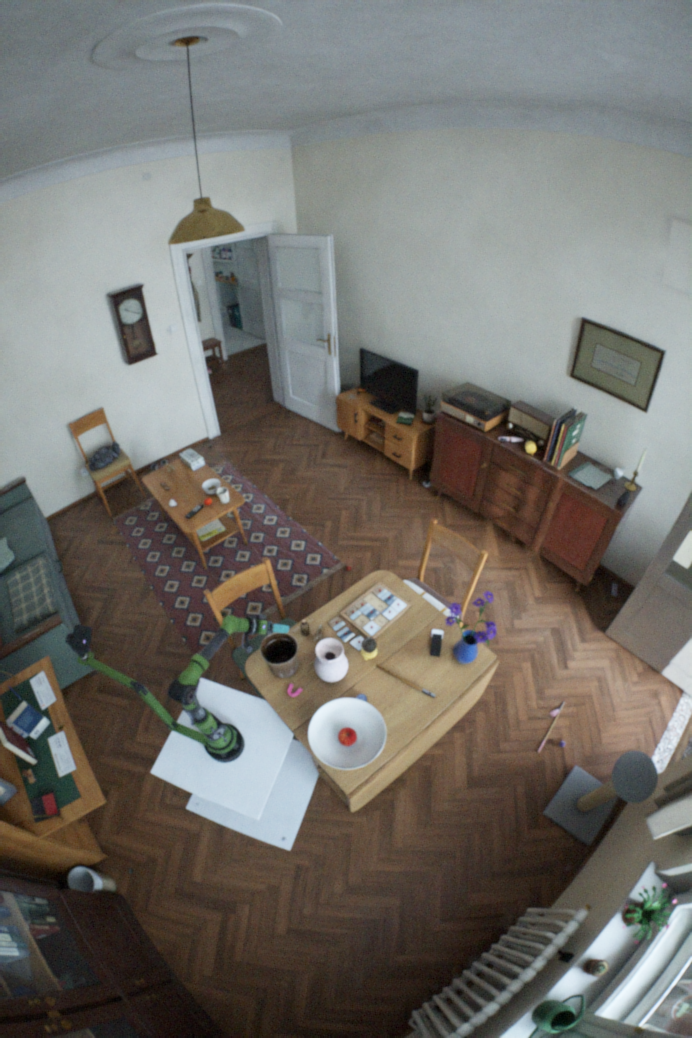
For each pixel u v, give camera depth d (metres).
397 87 1.652
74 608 2.911
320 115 2.459
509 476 2.961
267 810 1.977
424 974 1.264
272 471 4.198
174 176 2.872
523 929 1.146
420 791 2.035
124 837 1.809
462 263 2.803
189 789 1.490
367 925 1.499
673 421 2.128
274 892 1.643
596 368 2.403
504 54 0.940
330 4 0.648
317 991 1.222
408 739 1.579
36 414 3.273
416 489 3.902
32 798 1.318
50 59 0.582
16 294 2.599
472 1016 0.734
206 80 1.291
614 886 1.089
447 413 3.205
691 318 1.725
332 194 3.331
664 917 0.726
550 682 2.442
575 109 1.426
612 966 0.687
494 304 2.795
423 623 1.989
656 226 1.593
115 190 2.635
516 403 2.883
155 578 3.233
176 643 2.814
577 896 1.290
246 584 2.170
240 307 7.250
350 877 1.702
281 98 1.848
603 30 0.495
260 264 4.105
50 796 1.331
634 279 1.895
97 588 3.173
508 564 3.194
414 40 0.935
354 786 1.449
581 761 2.027
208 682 1.867
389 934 1.454
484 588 3.042
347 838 1.864
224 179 3.165
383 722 1.561
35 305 2.769
